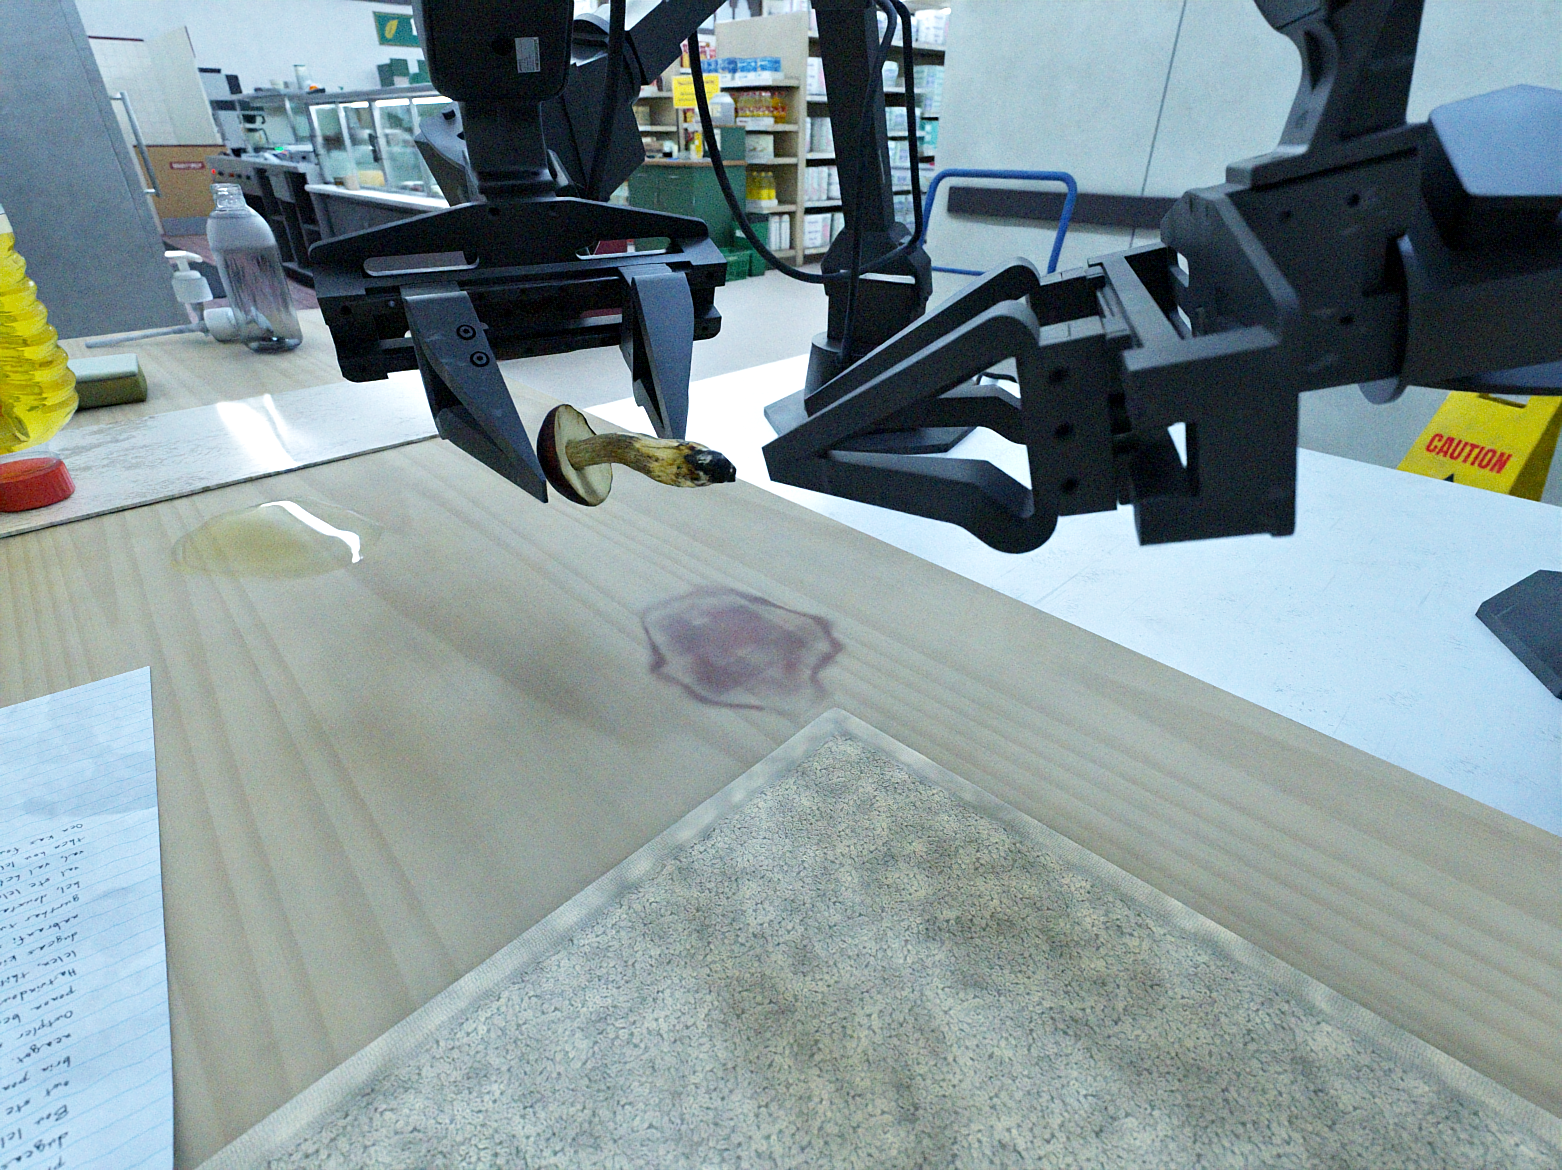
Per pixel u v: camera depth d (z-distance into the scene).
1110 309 0.191
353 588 0.394
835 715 0.303
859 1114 0.180
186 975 0.213
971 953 0.216
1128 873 0.238
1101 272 0.218
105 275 3.062
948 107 3.085
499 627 0.364
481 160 0.285
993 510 0.177
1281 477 0.131
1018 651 0.348
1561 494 2.164
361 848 0.251
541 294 0.291
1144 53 2.533
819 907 0.228
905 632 0.361
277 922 0.228
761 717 0.308
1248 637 0.457
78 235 2.968
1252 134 2.397
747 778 0.274
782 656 0.343
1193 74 2.456
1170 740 0.297
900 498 0.189
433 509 0.477
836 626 0.365
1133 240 2.752
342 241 0.269
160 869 0.243
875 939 0.219
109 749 0.290
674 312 0.277
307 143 6.107
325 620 0.368
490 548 0.433
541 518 0.467
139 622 0.366
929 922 0.224
